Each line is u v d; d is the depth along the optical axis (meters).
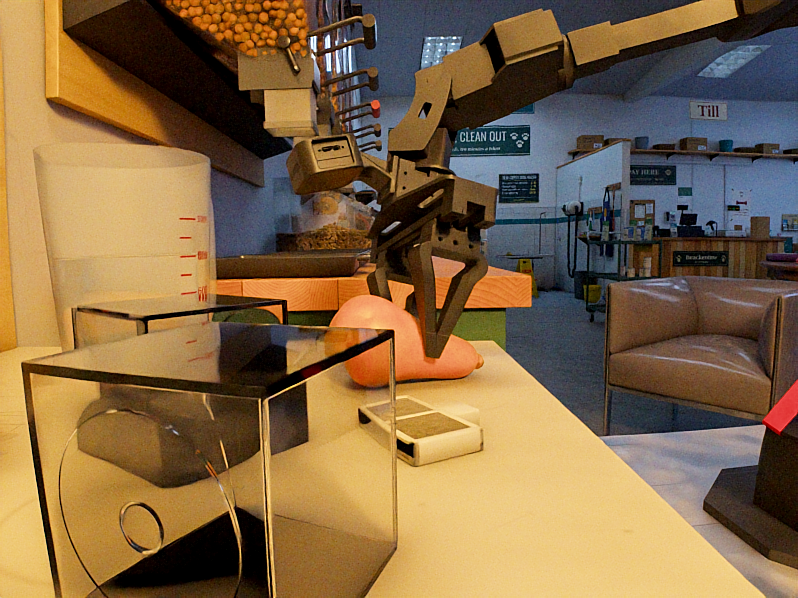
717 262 7.880
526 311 7.038
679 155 10.035
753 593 0.154
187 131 1.149
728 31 0.408
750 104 9.877
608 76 9.164
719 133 9.962
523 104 0.447
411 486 0.238
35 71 0.650
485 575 0.173
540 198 10.192
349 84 1.682
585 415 2.847
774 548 0.381
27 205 0.647
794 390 0.435
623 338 2.279
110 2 0.663
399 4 6.988
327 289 0.701
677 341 2.208
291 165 0.402
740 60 8.343
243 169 1.603
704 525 0.438
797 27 7.344
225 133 1.411
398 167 0.415
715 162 10.003
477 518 0.209
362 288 0.700
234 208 1.581
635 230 5.623
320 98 0.991
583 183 8.772
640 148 9.799
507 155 10.100
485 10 7.135
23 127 0.632
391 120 10.083
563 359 4.186
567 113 9.998
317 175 0.385
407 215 0.429
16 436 0.303
